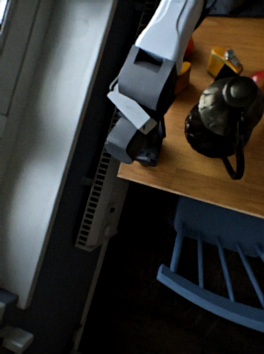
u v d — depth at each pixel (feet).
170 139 2.104
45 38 2.069
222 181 1.988
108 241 4.612
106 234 2.892
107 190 2.716
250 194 1.935
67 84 1.993
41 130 2.015
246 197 1.939
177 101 2.114
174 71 0.982
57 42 2.041
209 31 2.096
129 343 4.429
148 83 0.960
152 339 4.346
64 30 2.034
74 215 2.661
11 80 1.864
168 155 2.099
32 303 2.250
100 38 1.956
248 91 1.088
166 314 4.323
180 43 0.922
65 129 1.968
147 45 0.949
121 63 2.761
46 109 2.019
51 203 1.948
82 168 2.516
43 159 1.992
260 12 1.984
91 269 4.076
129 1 2.495
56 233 2.336
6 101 1.873
